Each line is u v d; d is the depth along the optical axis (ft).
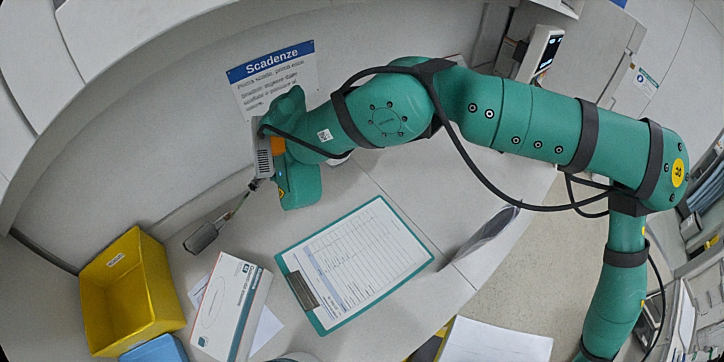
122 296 1.204
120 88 0.696
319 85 1.864
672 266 2.815
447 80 0.675
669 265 2.922
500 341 1.511
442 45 2.441
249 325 1.215
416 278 1.594
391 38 1.940
